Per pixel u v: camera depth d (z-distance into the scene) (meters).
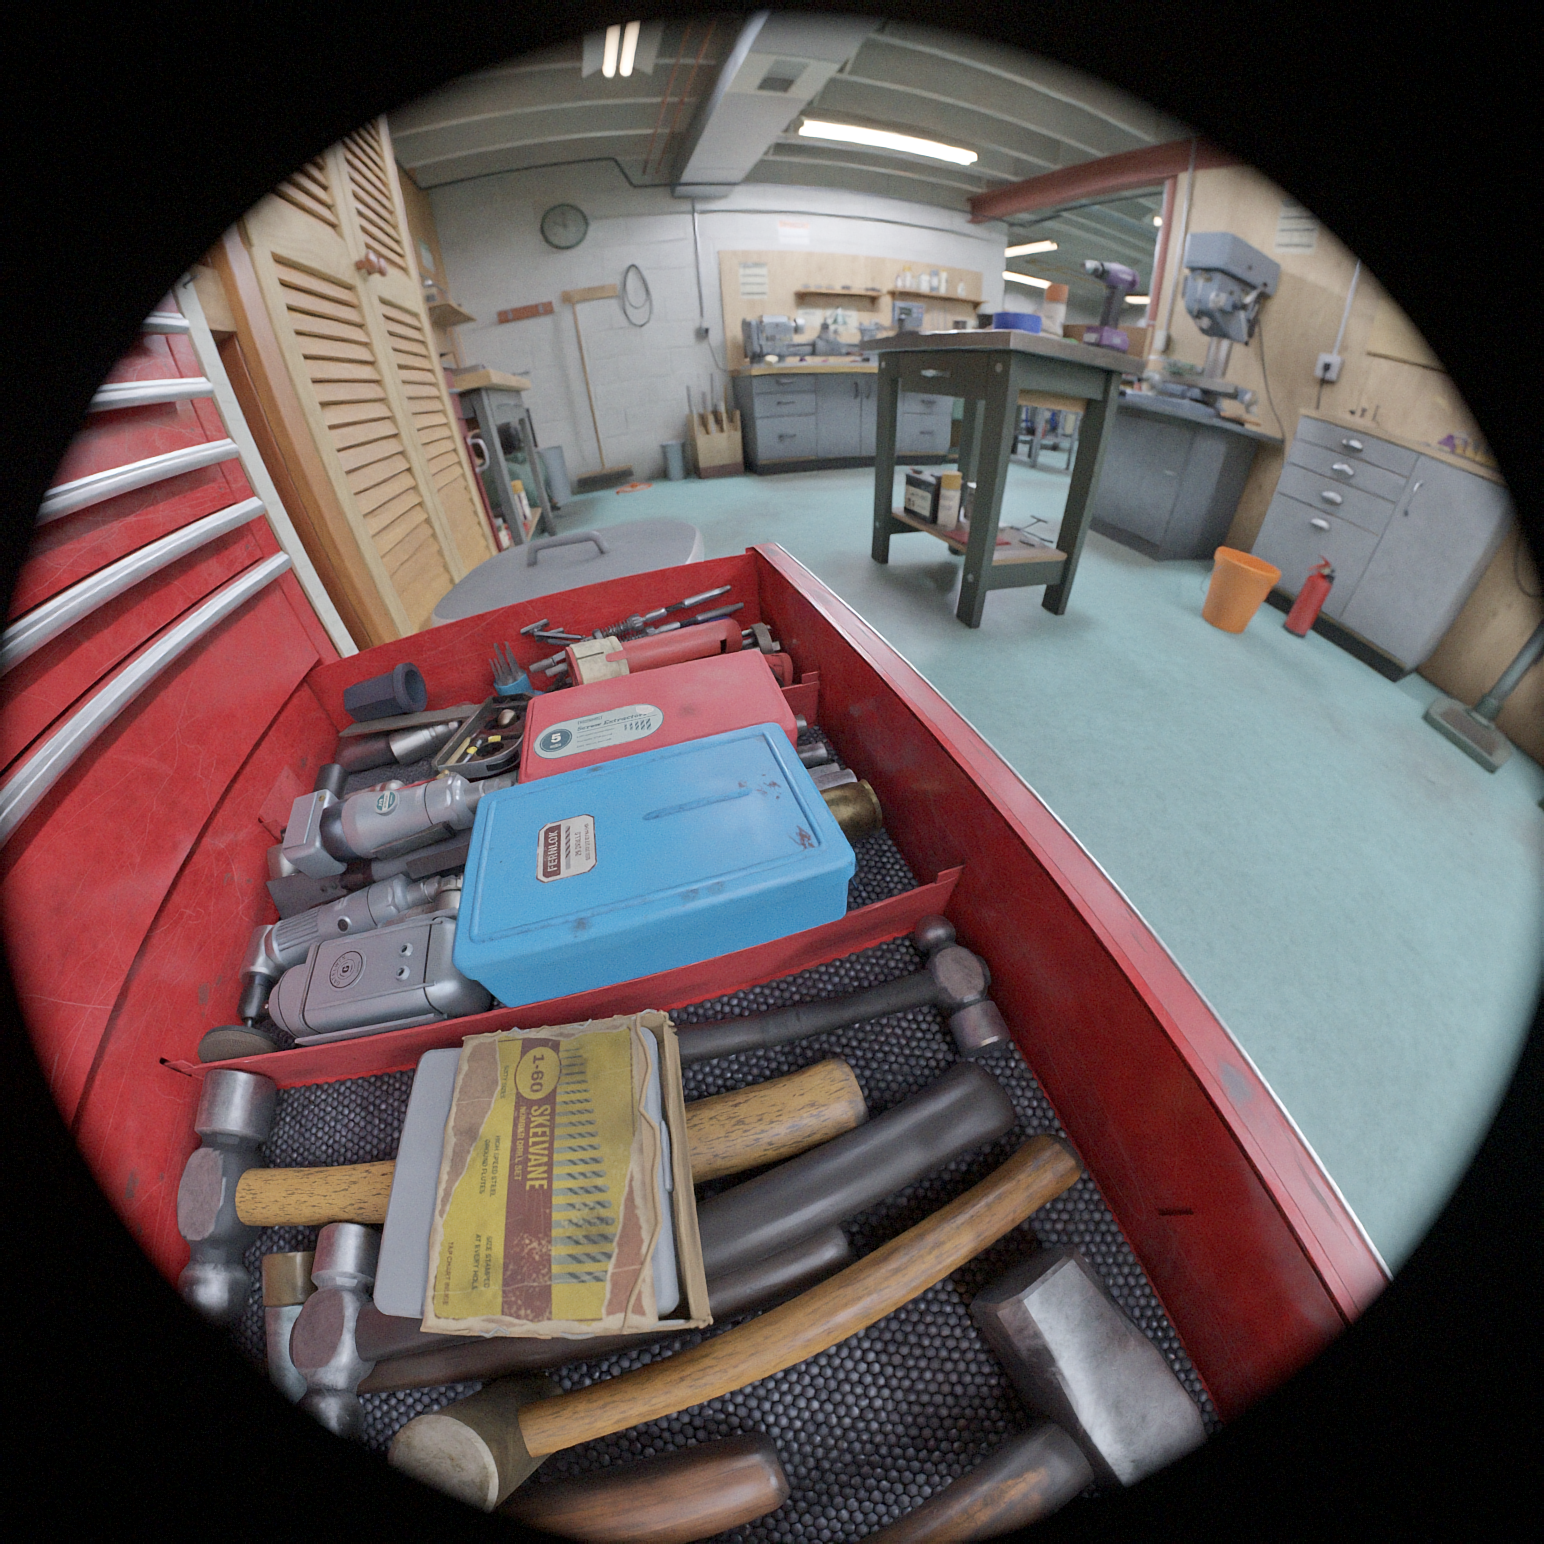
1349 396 1.193
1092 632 1.457
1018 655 1.348
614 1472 0.087
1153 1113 0.137
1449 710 1.061
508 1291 0.107
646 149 1.773
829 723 0.391
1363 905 0.673
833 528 2.266
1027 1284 0.121
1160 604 1.648
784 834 0.217
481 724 0.368
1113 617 1.544
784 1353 0.112
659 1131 0.154
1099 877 0.175
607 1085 0.168
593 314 2.615
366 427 0.488
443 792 0.276
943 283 2.912
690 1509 0.076
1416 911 0.635
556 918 0.187
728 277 2.667
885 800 0.323
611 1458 0.100
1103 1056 0.162
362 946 0.218
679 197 2.174
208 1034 0.172
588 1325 0.101
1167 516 1.874
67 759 0.118
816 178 2.257
